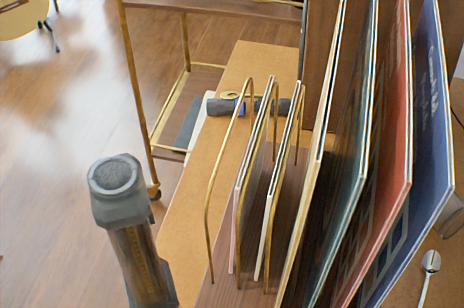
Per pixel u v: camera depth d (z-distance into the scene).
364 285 0.599
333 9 0.660
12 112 2.046
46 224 1.667
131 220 0.338
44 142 1.923
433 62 0.474
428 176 0.415
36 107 2.059
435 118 0.429
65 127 1.973
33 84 2.162
